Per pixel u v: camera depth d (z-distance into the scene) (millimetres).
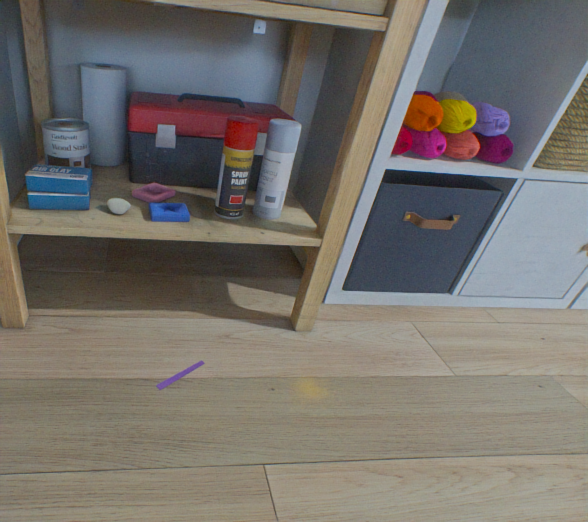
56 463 627
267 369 849
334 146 1039
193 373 817
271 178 836
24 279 1024
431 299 1108
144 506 587
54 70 1058
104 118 995
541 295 1146
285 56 1075
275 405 770
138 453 657
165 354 854
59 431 674
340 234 823
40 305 945
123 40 1036
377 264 1030
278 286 1123
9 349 817
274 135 794
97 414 711
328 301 1072
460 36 1118
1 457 626
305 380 834
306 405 778
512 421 801
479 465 708
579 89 857
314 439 715
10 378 756
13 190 1074
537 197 960
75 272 1075
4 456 628
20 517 557
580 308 1191
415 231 985
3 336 846
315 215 1142
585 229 1029
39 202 793
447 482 673
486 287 1106
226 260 1212
